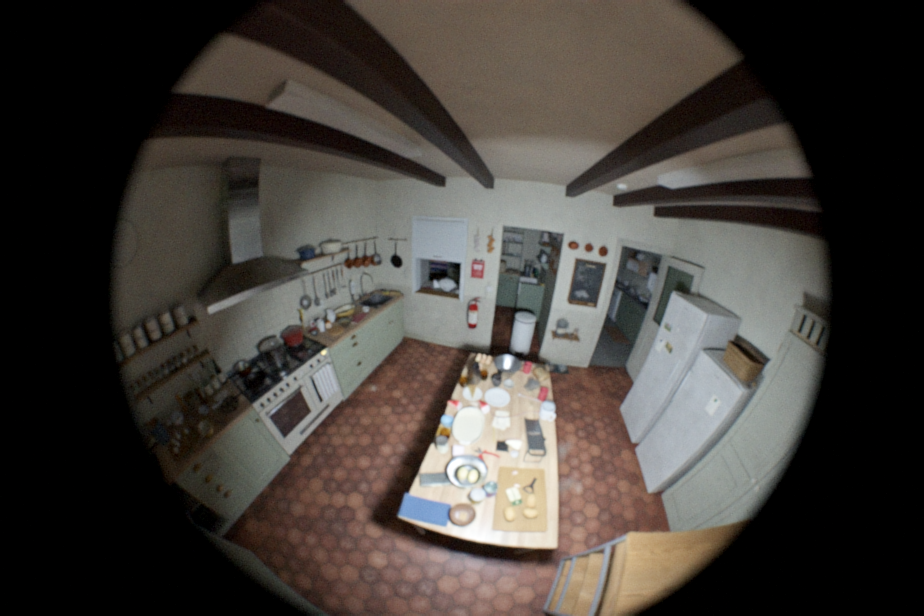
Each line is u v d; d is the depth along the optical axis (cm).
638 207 232.3
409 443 186.1
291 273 147.9
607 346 384.6
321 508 96.2
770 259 67.8
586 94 55.1
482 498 80.2
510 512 73.6
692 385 114.0
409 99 55.3
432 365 316.4
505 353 359.8
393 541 88.2
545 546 56.1
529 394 171.6
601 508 110.6
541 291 444.4
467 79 58.7
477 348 358.5
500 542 61.0
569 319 307.3
